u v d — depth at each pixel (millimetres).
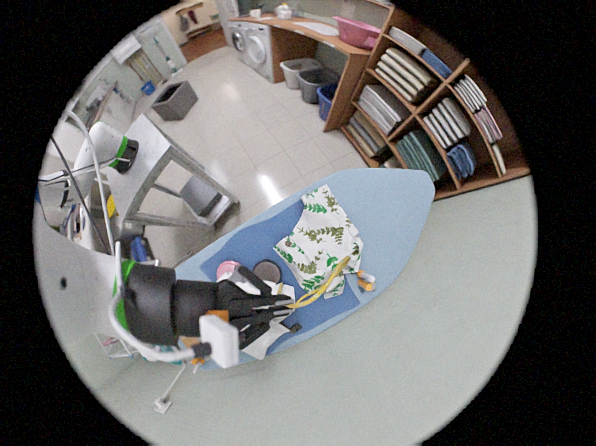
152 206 1274
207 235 1261
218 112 1306
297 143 1285
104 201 106
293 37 665
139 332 83
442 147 491
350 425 89
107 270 82
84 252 61
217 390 289
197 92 1327
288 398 213
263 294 213
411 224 379
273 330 361
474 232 250
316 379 246
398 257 376
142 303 94
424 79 274
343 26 257
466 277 189
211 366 365
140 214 460
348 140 1286
